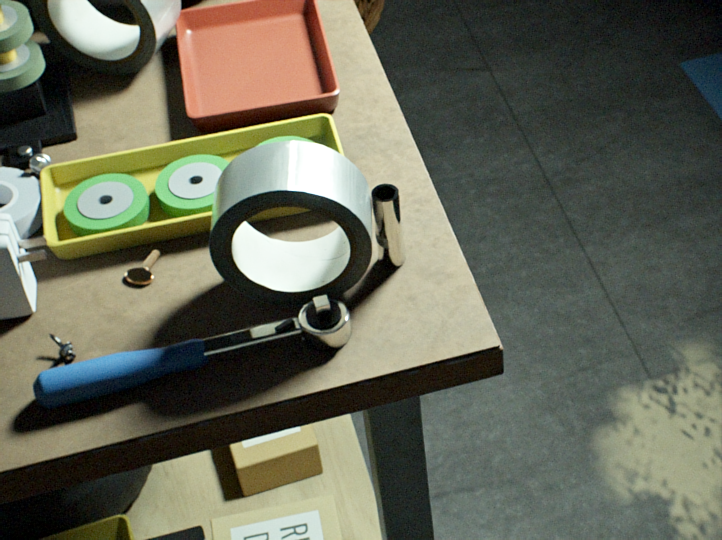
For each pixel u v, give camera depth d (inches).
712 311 82.10
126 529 59.68
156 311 36.72
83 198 38.93
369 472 74.21
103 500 61.83
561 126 94.69
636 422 76.23
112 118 42.60
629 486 73.22
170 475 65.56
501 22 103.55
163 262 38.04
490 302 82.99
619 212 88.41
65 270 37.90
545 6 104.92
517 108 96.19
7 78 40.64
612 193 89.71
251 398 34.52
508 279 84.34
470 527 71.58
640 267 84.84
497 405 77.32
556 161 92.08
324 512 59.60
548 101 96.67
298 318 35.57
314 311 35.52
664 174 90.93
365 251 35.47
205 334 36.10
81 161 39.86
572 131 94.28
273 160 34.53
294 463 64.14
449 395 77.91
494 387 78.26
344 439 66.88
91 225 38.18
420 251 38.14
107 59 43.77
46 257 35.75
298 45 44.92
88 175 40.15
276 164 34.41
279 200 33.99
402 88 98.06
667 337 80.69
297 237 38.64
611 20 103.45
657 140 93.42
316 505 59.87
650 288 83.55
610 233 87.04
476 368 35.85
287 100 41.66
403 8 105.12
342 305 35.76
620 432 75.79
